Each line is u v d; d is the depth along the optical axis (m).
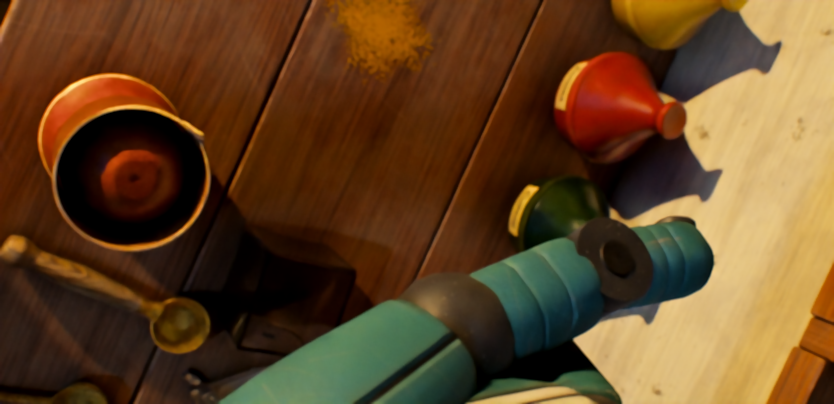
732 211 0.650
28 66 0.489
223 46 0.547
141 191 0.421
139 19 0.514
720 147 0.684
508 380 0.111
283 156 0.591
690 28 0.667
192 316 0.583
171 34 0.527
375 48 0.606
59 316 0.538
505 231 0.722
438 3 0.624
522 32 0.673
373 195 0.640
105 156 0.411
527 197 0.680
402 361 0.099
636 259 0.132
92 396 0.559
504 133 0.691
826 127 0.606
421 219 0.670
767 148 0.644
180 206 0.472
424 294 0.114
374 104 0.618
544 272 0.123
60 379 0.550
